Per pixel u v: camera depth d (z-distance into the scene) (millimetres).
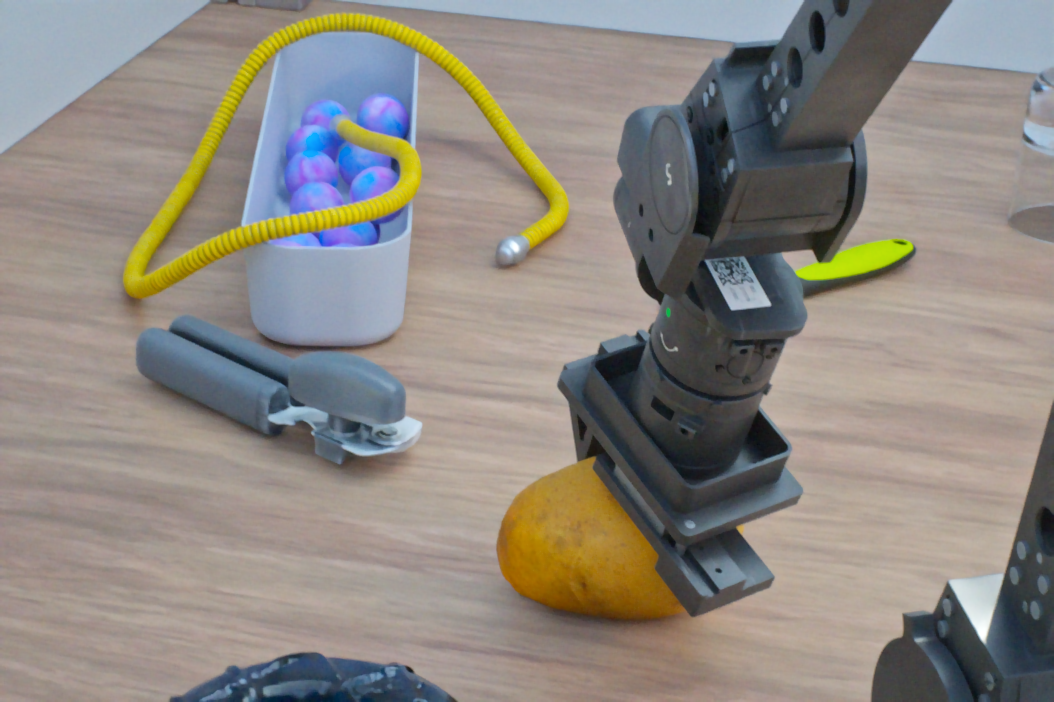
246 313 1509
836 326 1509
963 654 811
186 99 1862
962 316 1527
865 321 1517
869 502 1305
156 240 1586
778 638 1179
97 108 1840
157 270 1467
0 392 1403
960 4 1954
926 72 1957
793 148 971
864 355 1472
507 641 1172
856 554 1254
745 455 1141
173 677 1137
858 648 1173
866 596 1217
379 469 1327
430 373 1437
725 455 1118
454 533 1265
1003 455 1358
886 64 916
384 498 1298
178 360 1382
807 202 994
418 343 1474
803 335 1496
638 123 1101
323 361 1309
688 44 2010
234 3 2085
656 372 1091
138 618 1184
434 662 1154
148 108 1842
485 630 1180
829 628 1189
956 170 1759
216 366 1368
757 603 1208
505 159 1760
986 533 1277
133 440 1352
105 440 1351
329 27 1746
